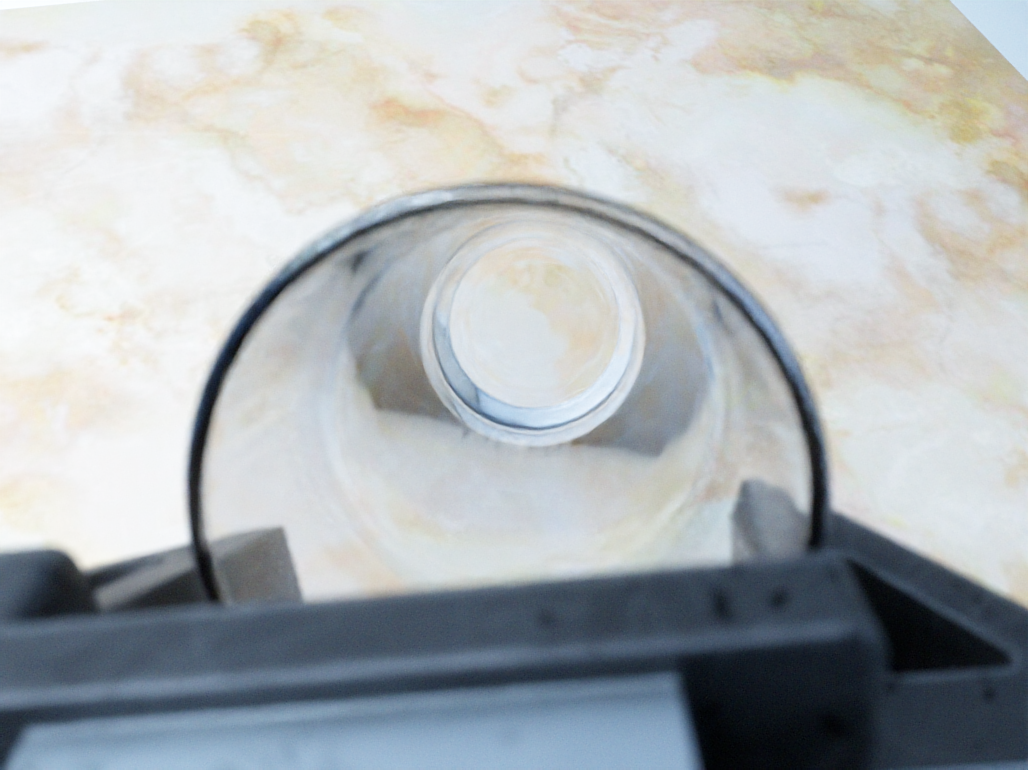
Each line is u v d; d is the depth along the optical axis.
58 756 0.052
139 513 0.361
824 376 0.436
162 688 0.052
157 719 0.054
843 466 0.408
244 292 0.429
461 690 0.052
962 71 0.592
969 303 0.473
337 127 0.501
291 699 0.053
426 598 0.056
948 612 0.083
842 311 0.461
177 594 0.084
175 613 0.058
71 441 0.376
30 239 0.434
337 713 0.052
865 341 0.451
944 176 0.530
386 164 0.488
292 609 0.057
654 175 0.505
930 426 0.425
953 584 0.087
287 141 0.490
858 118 0.553
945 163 0.537
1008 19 0.635
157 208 0.453
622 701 0.050
